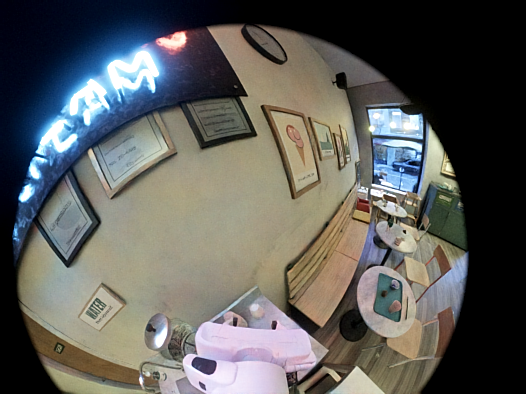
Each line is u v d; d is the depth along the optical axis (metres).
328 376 0.492
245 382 0.071
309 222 0.820
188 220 0.396
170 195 0.327
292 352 0.131
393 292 0.375
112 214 0.229
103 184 0.160
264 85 0.221
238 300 0.659
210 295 0.574
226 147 0.345
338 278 0.992
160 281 0.411
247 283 0.683
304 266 0.915
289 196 0.609
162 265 0.397
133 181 0.235
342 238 1.314
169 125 0.205
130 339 0.380
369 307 0.451
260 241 0.614
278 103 0.310
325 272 1.118
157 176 0.276
